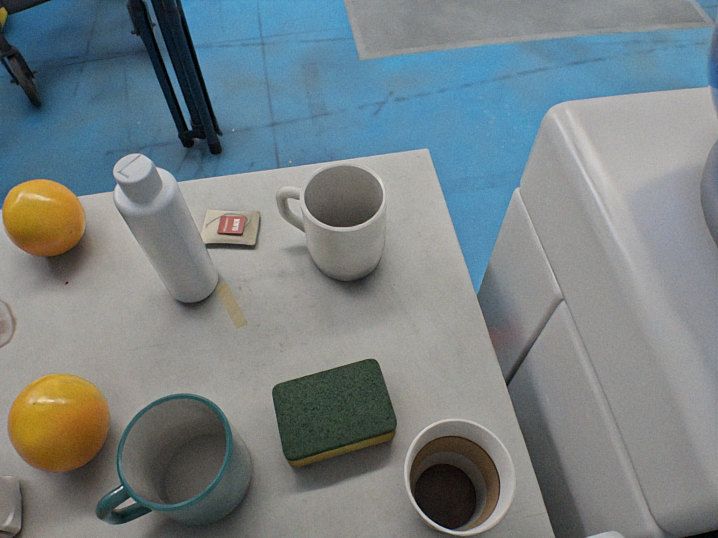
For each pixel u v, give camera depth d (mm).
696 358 304
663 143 389
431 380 495
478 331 521
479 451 409
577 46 1945
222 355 509
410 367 502
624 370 358
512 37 1963
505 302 567
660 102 412
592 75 1862
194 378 497
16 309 534
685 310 319
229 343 515
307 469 455
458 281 550
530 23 2010
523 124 1736
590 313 392
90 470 454
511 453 462
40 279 552
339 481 450
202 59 1908
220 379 496
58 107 1789
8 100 1815
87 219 592
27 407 399
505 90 1820
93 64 1903
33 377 497
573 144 394
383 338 517
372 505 441
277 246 573
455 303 537
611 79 1852
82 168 1644
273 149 1682
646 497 351
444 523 428
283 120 1748
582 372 419
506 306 566
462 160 1657
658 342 320
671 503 321
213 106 1782
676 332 314
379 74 1863
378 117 1755
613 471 391
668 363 313
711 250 341
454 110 1771
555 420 485
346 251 496
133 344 515
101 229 585
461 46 1936
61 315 531
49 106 1793
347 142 1698
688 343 309
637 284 336
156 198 419
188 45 1366
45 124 1748
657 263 336
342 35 1975
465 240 1502
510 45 1945
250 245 574
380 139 1704
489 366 503
